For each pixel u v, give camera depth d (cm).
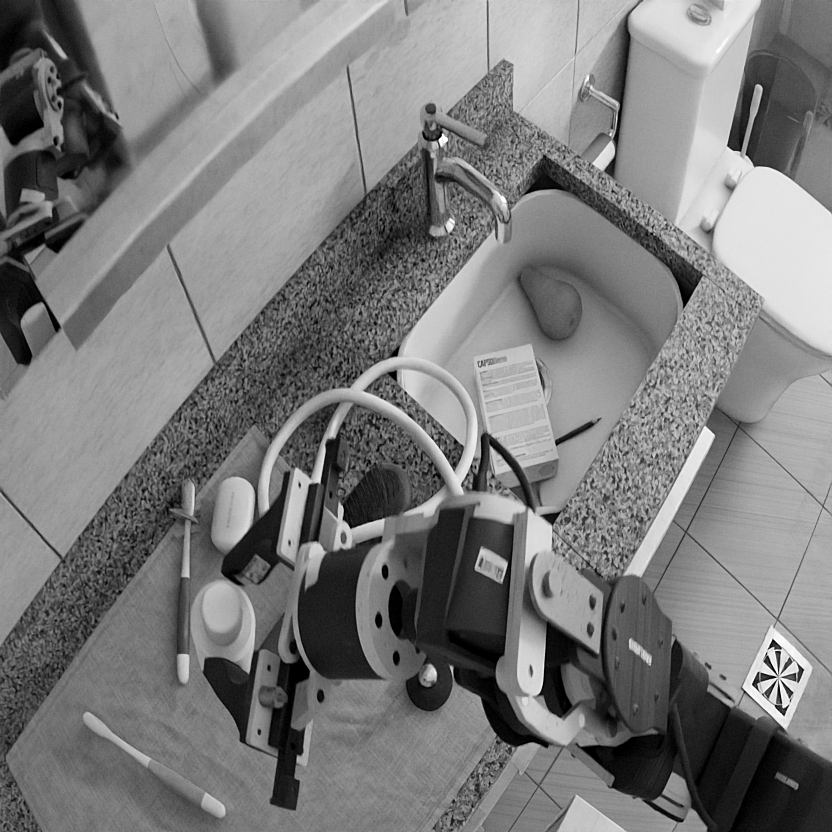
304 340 85.0
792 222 140.6
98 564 70.6
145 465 71.6
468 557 30.7
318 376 82.9
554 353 101.0
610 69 125.6
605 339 101.4
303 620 35.3
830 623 147.3
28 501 60.4
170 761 65.3
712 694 41.3
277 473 78.0
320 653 35.1
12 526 59.7
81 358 59.4
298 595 35.9
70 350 57.8
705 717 41.2
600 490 74.4
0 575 60.5
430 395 99.6
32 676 67.7
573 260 104.1
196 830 62.3
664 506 94.1
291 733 36.0
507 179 93.7
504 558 30.7
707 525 161.3
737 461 167.3
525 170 94.2
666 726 34.4
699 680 38.6
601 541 72.0
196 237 65.3
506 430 92.0
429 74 83.0
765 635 148.6
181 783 63.2
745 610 151.7
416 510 71.1
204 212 64.6
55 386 57.9
